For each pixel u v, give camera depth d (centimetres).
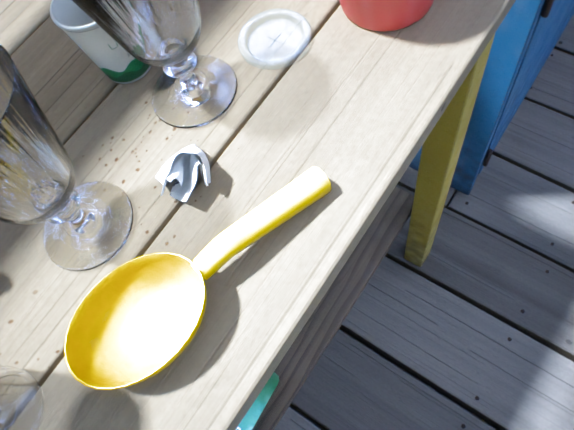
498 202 114.3
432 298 107.8
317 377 105.1
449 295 107.5
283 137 37.3
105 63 39.0
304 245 33.6
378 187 34.5
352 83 38.4
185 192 36.1
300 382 83.9
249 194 35.8
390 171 34.8
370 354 105.2
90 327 31.7
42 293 35.3
